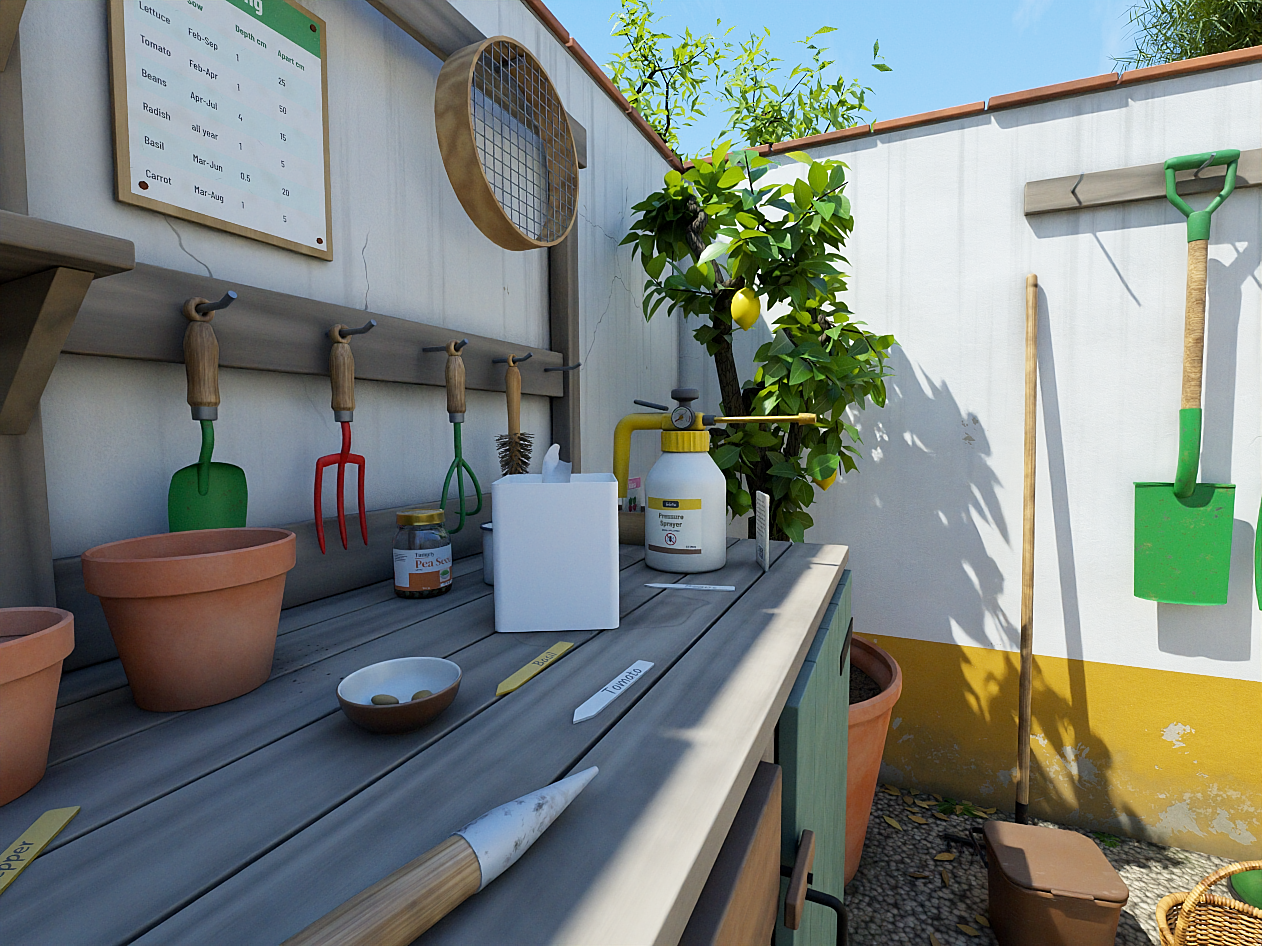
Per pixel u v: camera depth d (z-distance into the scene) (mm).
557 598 598
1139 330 1408
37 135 492
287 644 568
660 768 355
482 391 1035
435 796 328
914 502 1649
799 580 799
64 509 517
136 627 408
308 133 706
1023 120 1479
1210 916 1139
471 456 1013
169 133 571
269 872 270
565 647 552
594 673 497
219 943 231
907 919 1246
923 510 1641
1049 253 1475
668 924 247
